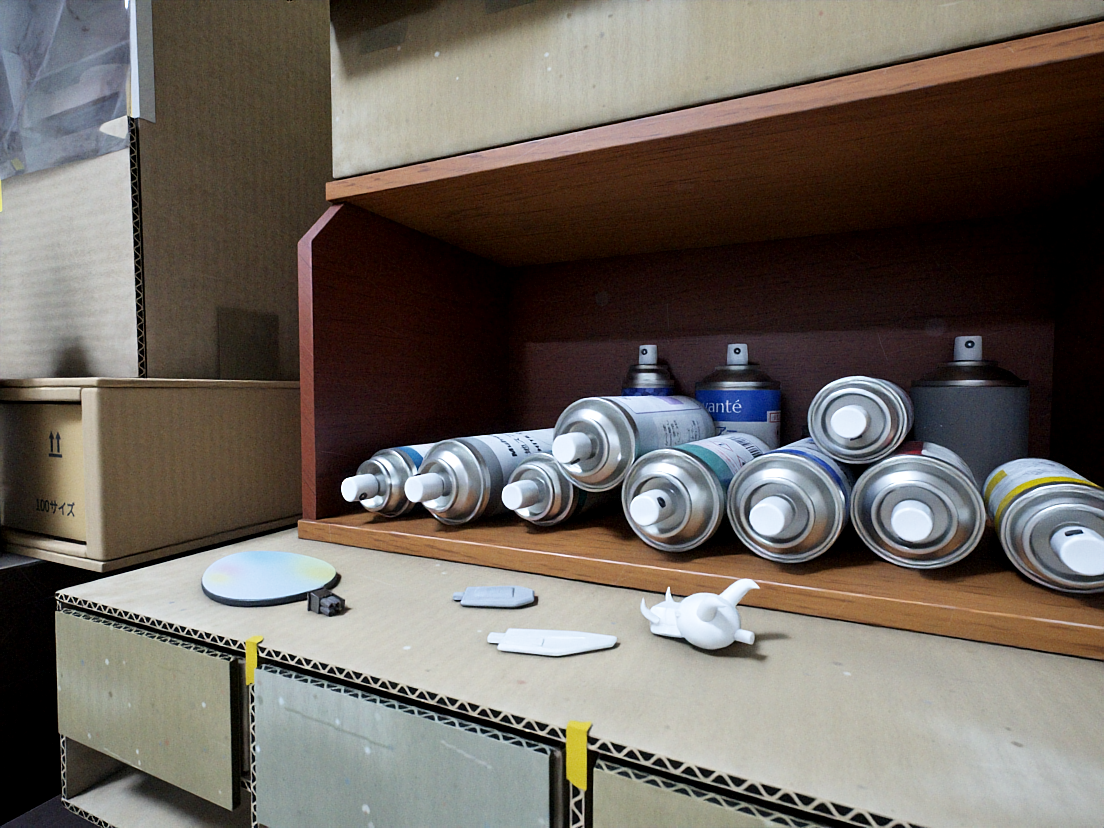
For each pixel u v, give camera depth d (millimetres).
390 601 257
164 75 358
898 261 442
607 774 152
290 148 442
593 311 548
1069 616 210
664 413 350
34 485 352
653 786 147
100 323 360
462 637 220
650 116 290
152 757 237
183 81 368
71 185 366
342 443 382
